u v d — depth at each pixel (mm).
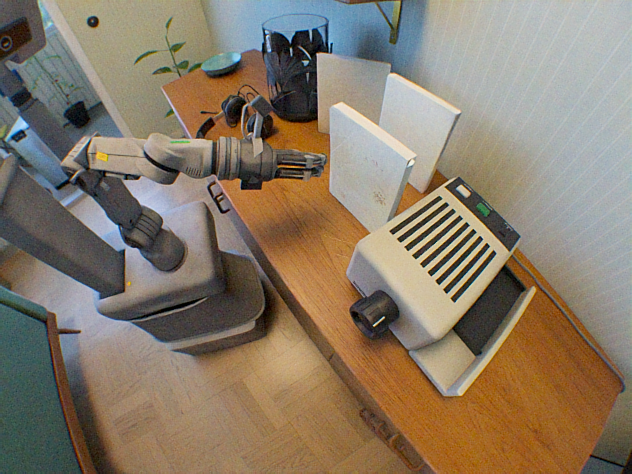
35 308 833
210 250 721
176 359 1086
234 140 324
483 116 419
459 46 370
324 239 498
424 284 310
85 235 531
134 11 1004
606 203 280
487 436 306
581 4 181
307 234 504
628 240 264
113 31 1012
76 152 324
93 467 637
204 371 1063
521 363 359
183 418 947
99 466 784
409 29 430
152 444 872
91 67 1065
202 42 1406
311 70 540
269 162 329
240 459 867
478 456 292
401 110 453
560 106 281
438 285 309
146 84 1386
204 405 984
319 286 454
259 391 1024
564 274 406
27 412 532
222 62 881
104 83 1192
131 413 937
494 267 325
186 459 851
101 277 564
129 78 1280
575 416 293
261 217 526
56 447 557
